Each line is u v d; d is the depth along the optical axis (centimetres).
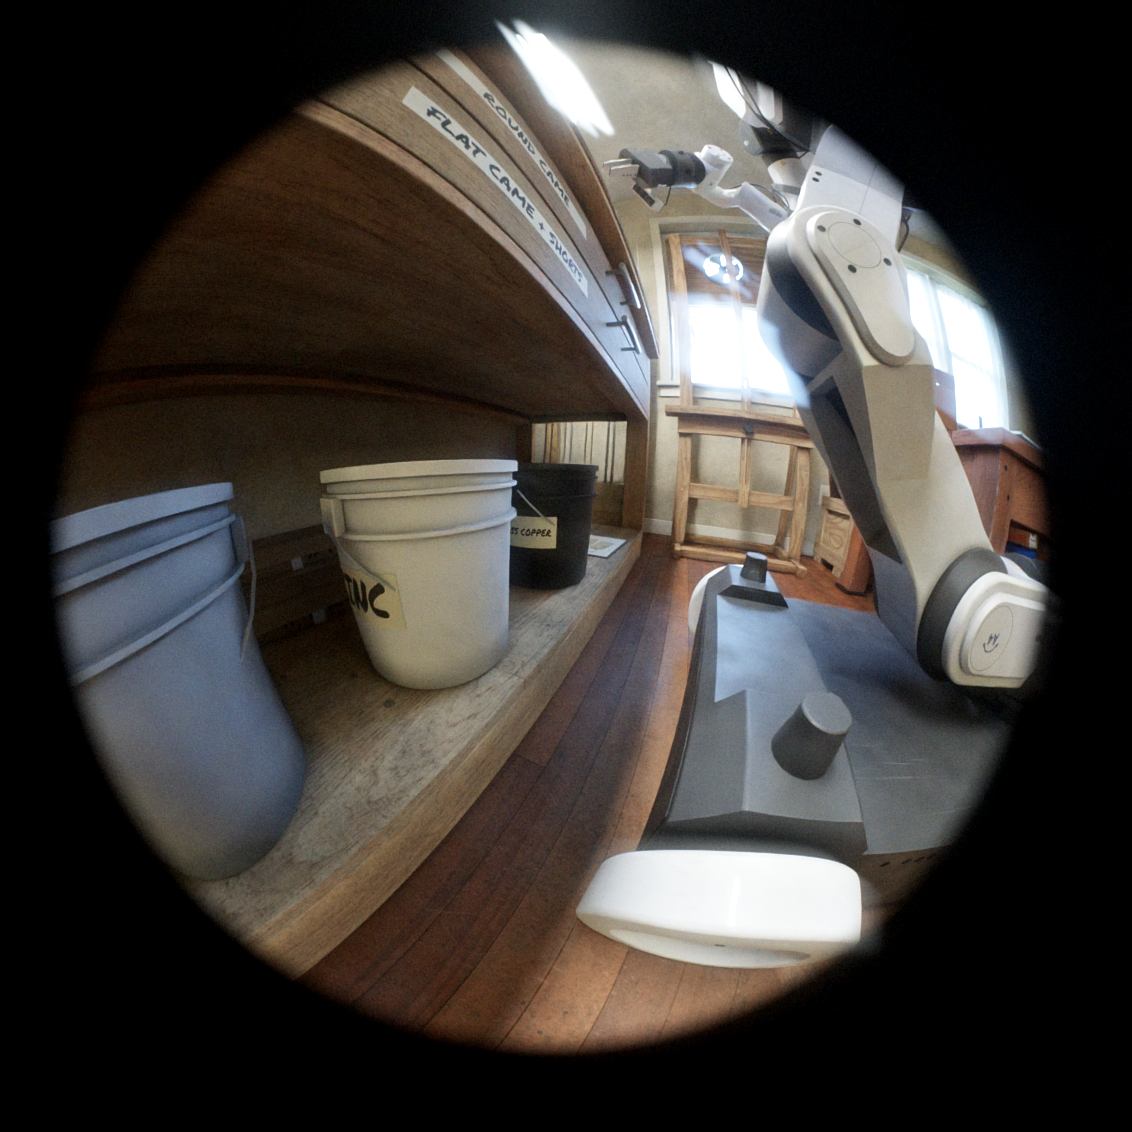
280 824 8.8
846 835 5.1
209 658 8.2
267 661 26.5
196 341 13.9
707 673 23.5
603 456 169.1
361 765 17.5
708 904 5.4
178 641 6.1
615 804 25.2
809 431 23.9
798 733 10.2
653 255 117.1
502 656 35.9
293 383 38.0
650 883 8.0
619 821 23.0
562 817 23.9
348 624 39.5
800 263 9.8
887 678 16.9
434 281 23.4
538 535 53.1
